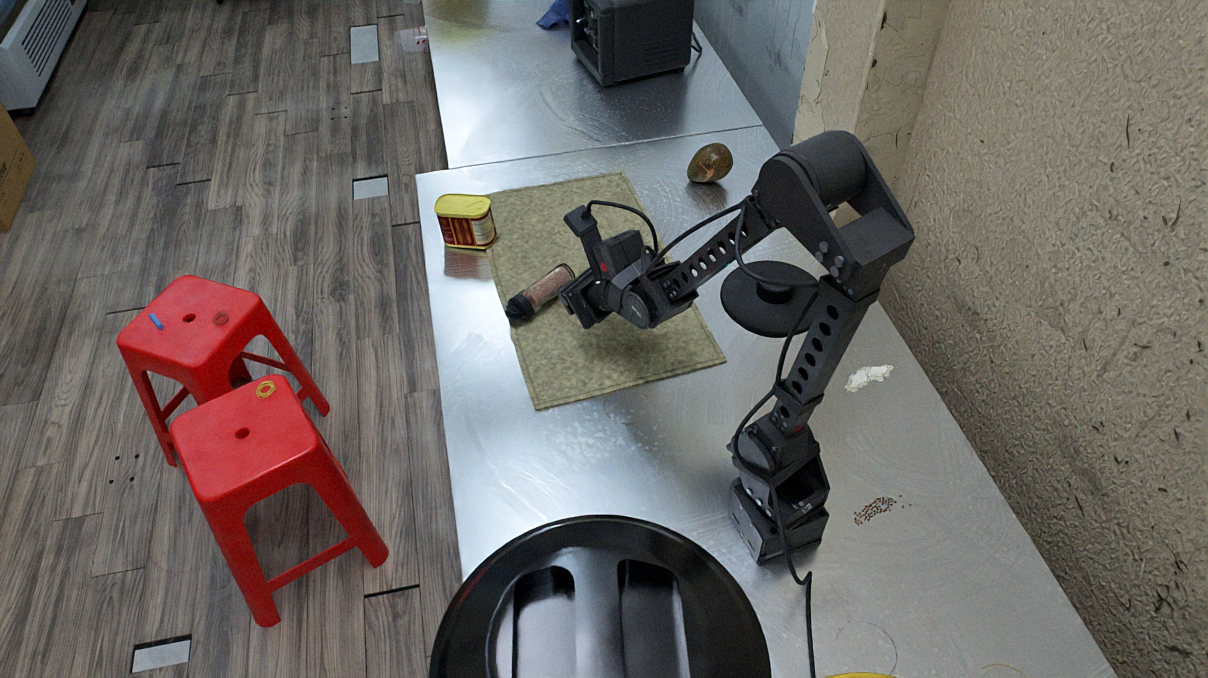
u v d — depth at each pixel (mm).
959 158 1340
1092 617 1201
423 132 3240
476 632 601
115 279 2679
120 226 2868
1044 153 1142
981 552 1094
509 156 1735
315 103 3404
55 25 3550
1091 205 1071
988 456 1402
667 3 1812
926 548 1100
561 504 1156
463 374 1323
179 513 2070
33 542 2016
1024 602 1045
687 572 631
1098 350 1103
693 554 654
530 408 1274
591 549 639
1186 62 892
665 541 659
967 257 1366
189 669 1797
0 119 2925
